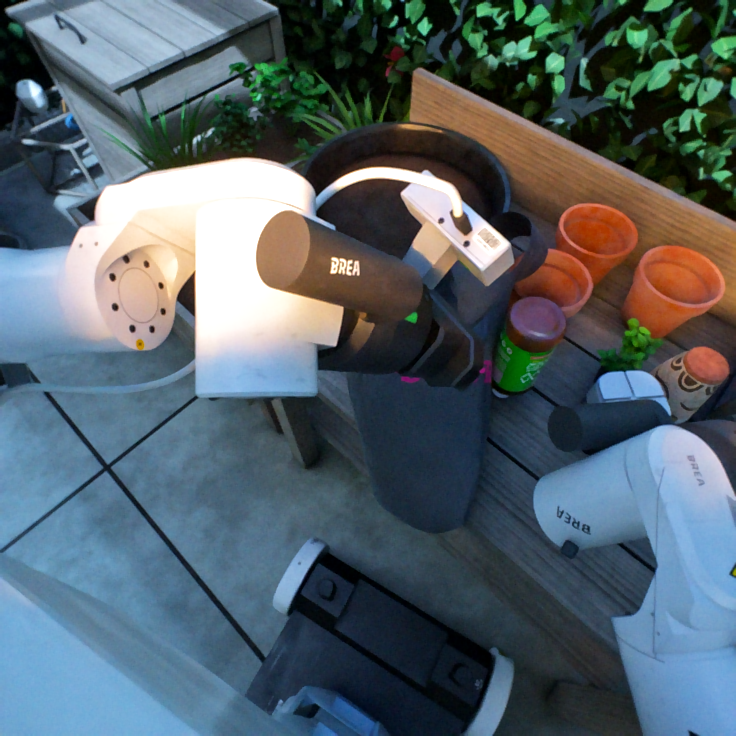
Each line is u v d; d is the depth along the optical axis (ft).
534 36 4.204
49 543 4.447
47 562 4.363
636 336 1.935
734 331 2.429
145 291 0.918
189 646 4.034
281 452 4.920
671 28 3.472
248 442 4.973
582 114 4.426
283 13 6.258
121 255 0.827
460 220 0.933
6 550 4.413
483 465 2.055
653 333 2.352
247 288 0.733
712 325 2.447
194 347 4.095
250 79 5.002
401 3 4.984
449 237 1.000
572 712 3.364
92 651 0.188
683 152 3.802
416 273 0.868
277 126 4.969
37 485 4.722
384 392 1.767
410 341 1.036
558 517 1.154
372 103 6.132
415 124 2.577
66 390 1.155
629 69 3.800
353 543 4.469
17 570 0.240
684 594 0.846
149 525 4.539
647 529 0.923
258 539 4.480
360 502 4.664
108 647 0.208
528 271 2.052
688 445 0.975
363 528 4.539
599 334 2.410
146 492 4.698
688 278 2.311
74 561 4.369
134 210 0.785
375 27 5.402
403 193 1.074
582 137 4.564
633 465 0.967
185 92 4.571
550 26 3.915
